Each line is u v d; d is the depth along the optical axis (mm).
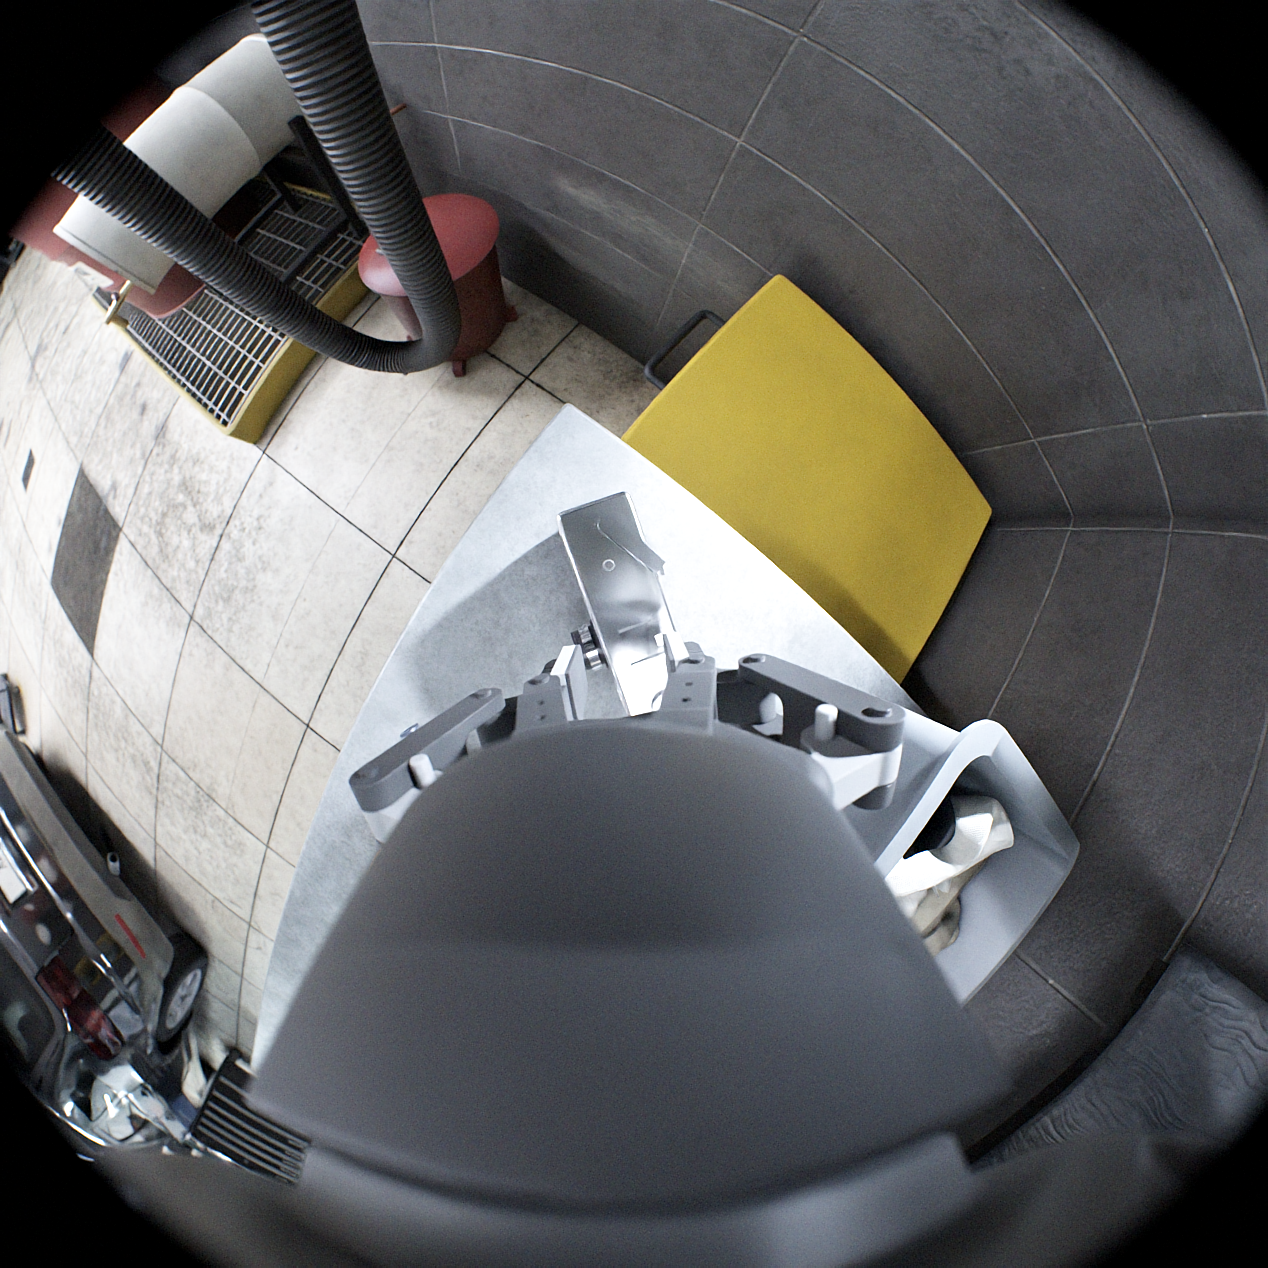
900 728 85
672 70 200
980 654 566
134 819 867
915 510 580
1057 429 392
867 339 528
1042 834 229
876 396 537
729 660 293
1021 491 551
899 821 165
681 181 403
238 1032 1104
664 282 673
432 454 985
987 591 612
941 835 368
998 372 401
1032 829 243
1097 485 398
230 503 857
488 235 552
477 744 270
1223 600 203
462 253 544
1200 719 204
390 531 998
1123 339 201
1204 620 227
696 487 513
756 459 521
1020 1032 208
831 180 293
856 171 261
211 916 1010
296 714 1014
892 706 91
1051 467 455
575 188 492
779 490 534
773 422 516
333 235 586
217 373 667
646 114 289
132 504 725
